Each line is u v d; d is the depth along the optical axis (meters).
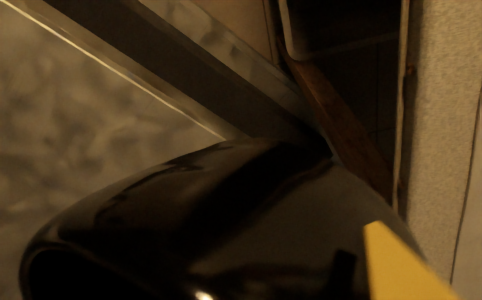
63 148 0.369
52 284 0.109
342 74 1.119
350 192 0.092
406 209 0.239
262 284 0.057
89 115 0.350
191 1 0.841
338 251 0.070
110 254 0.061
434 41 0.170
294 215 0.073
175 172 0.084
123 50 0.780
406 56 0.192
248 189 0.077
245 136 0.430
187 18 0.849
